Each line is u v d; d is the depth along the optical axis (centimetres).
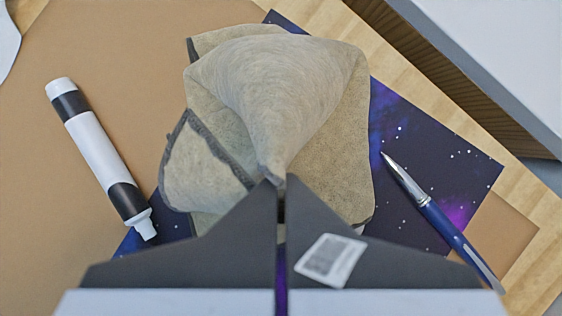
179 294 7.4
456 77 42.8
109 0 29.7
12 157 29.8
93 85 30.0
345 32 31.2
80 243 30.6
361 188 29.8
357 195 29.7
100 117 30.2
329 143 30.0
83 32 29.7
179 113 30.6
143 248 30.8
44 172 30.1
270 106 15.5
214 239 9.3
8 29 29.1
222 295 7.4
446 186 32.4
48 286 30.6
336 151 30.2
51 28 29.5
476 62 37.6
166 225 30.9
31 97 29.7
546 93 37.9
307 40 25.8
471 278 8.1
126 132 30.4
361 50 29.3
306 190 12.0
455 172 32.4
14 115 29.7
